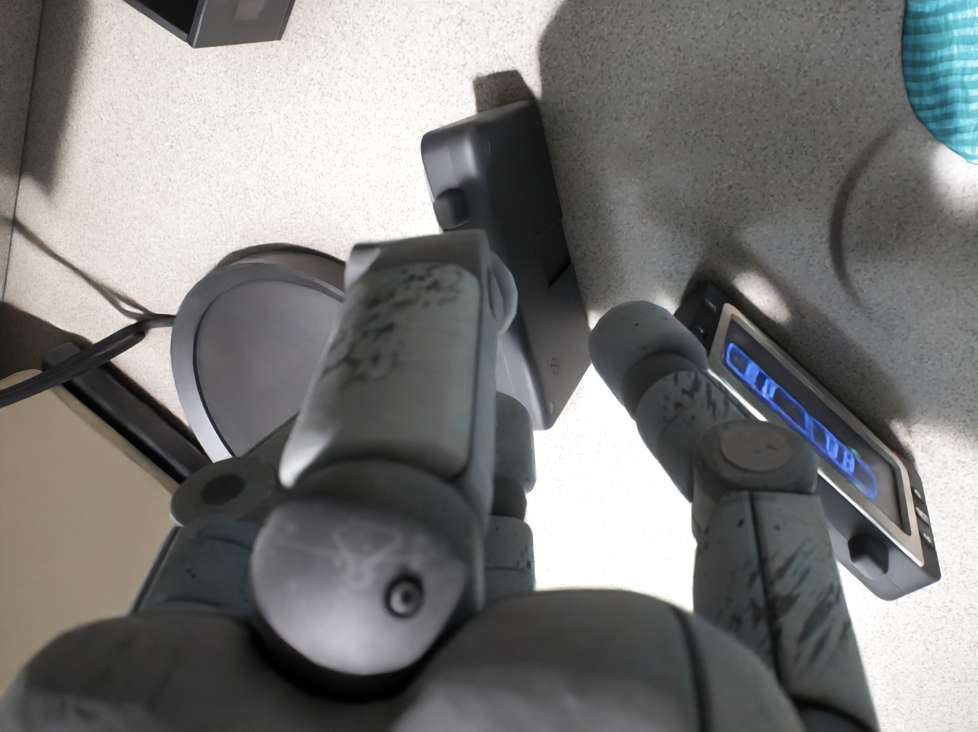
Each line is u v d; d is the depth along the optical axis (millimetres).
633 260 290
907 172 238
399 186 319
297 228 353
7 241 445
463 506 67
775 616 96
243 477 139
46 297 462
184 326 390
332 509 60
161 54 338
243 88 329
